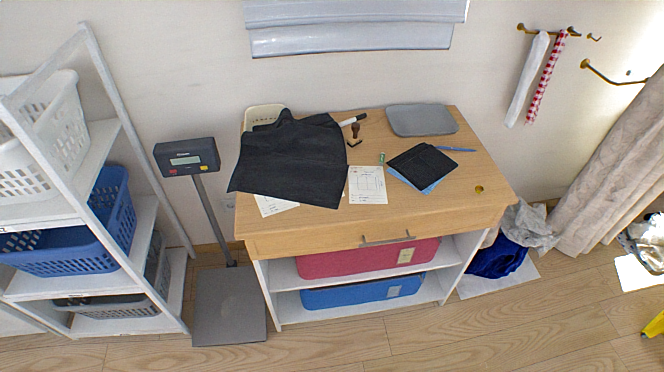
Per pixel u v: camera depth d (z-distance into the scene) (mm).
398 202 921
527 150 1541
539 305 1503
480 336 1416
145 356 1338
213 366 1329
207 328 1383
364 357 1371
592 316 1444
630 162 1218
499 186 963
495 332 1425
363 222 880
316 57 1065
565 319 1443
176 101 1093
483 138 1439
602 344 1347
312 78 1119
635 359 1296
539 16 1038
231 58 1020
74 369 1275
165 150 1055
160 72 1007
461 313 1499
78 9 817
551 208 1935
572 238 1593
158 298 1163
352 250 1109
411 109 1215
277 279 1220
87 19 841
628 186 1255
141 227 1244
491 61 1156
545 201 1886
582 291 1540
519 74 1211
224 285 1531
